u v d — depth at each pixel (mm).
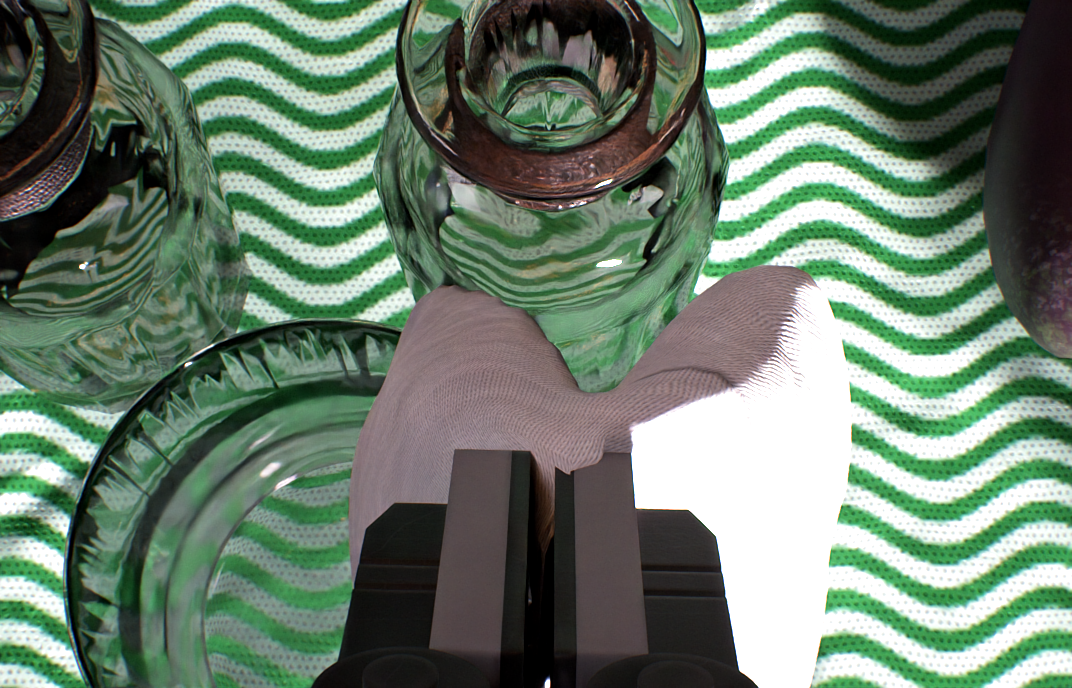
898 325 423
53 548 413
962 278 426
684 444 170
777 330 193
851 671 403
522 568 141
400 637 139
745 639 218
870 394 419
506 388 176
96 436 420
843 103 437
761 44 441
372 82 441
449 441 181
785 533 213
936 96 437
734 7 444
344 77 441
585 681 130
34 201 329
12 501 416
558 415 168
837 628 406
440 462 186
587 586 138
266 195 434
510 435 165
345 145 437
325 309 426
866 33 442
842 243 428
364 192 434
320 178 435
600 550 144
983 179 432
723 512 201
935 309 424
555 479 155
